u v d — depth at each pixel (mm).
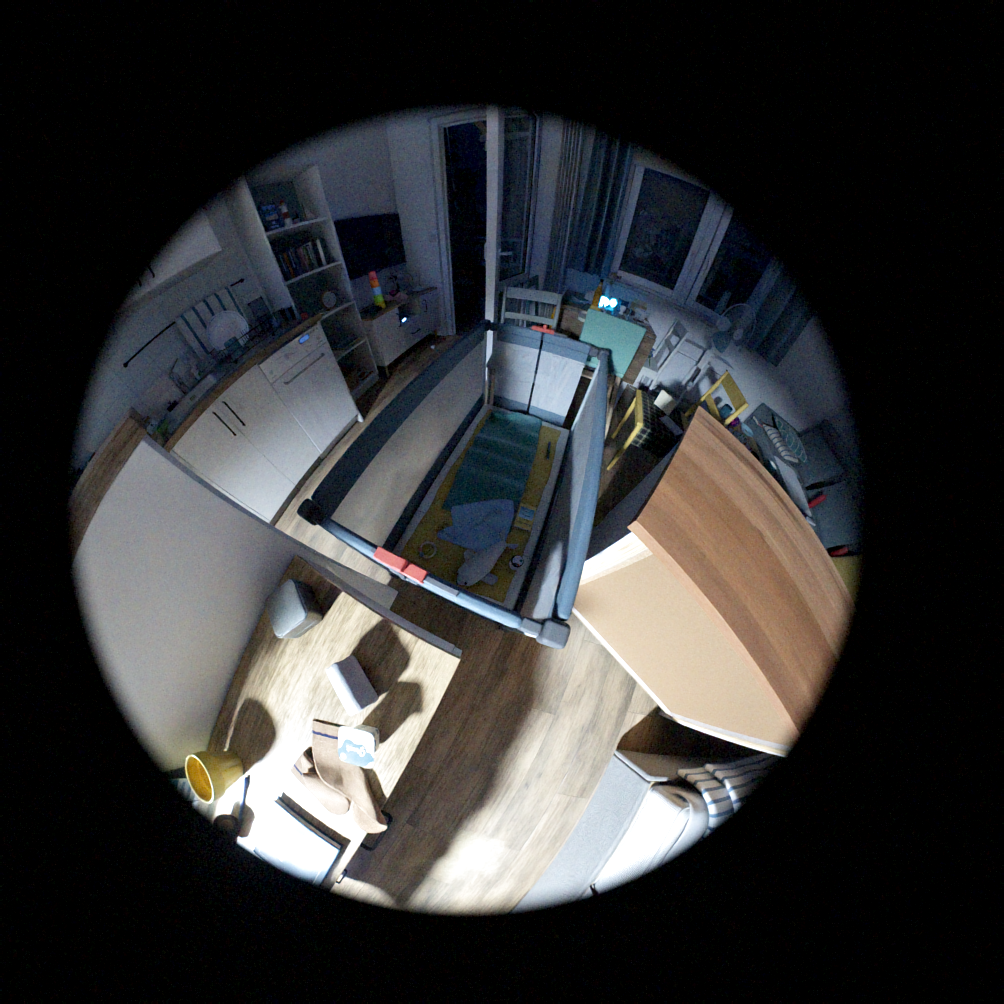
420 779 668
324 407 1300
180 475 173
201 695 211
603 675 872
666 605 441
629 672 777
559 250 1164
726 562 292
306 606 332
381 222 1120
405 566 386
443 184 970
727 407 1043
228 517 261
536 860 395
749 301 627
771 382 966
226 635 279
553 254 1230
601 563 572
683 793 286
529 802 591
